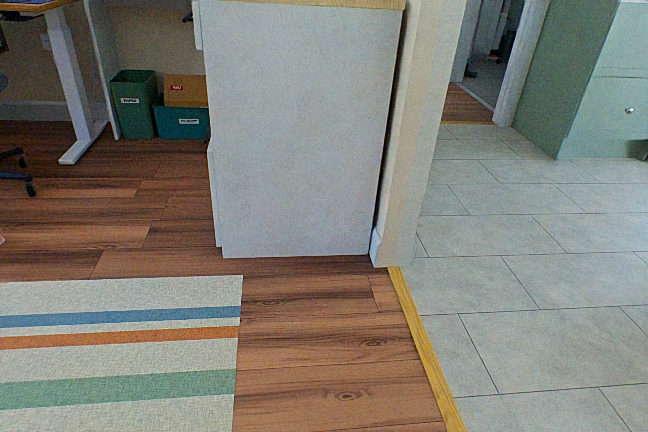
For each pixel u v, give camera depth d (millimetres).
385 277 1535
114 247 1587
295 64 1221
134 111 2339
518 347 1295
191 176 2094
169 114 2373
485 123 3021
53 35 2010
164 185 2003
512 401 1136
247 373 1160
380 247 1529
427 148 1331
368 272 1553
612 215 2018
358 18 1173
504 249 1728
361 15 1170
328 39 1194
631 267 1677
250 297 1408
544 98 2629
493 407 1117
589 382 1202
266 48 1187
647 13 2099
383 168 1481
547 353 1282
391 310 1396
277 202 1467
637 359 1284
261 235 1535
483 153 2563
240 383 1132
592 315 1433
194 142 2443
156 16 2362
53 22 1986
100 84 2522
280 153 1367
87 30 2359
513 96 2866
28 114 2552
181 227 1722
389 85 1288
